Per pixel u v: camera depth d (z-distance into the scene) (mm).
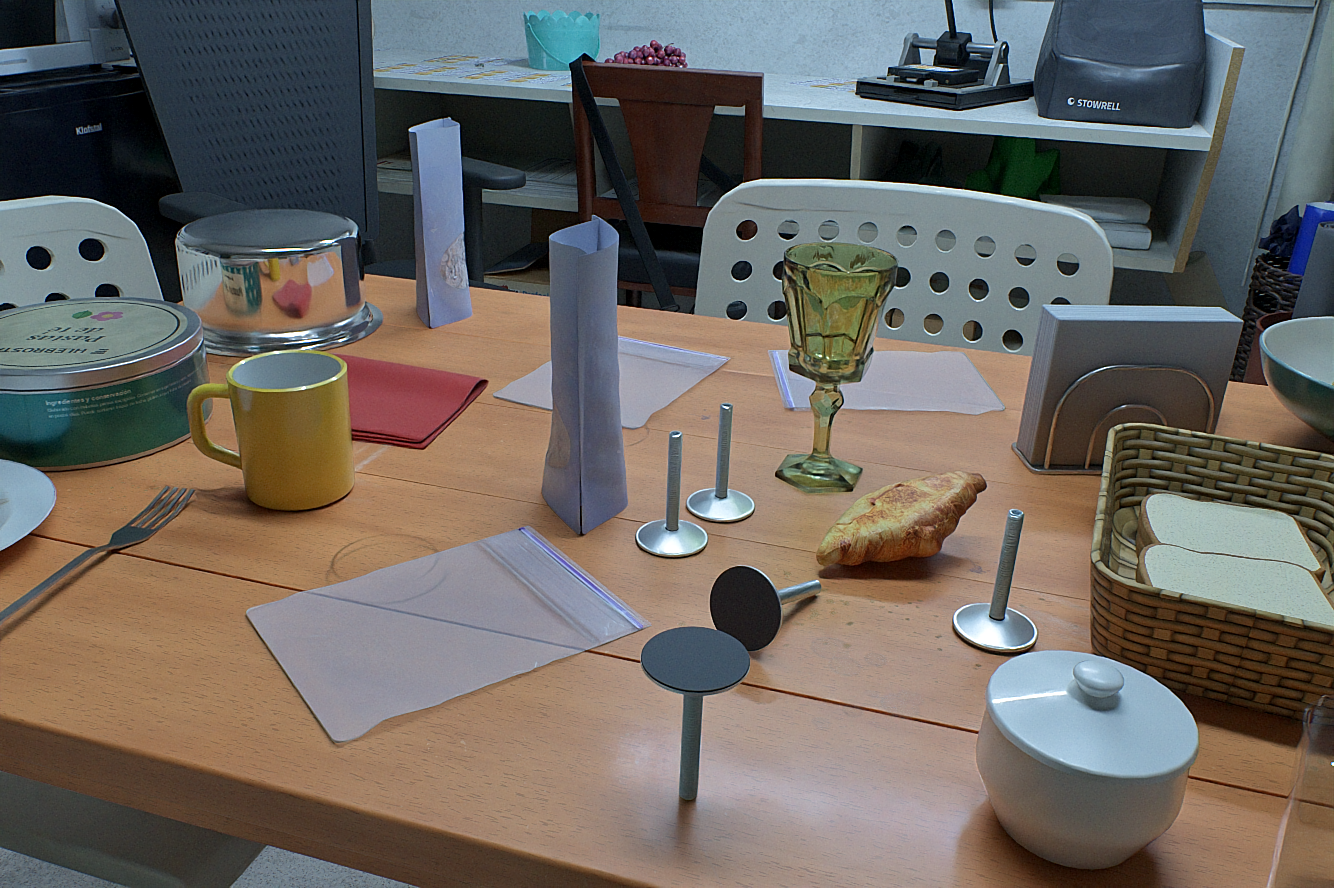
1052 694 509
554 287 739
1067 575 750
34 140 1922
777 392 1034
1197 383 873
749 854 513
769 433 948
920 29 2654
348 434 807
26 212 1138
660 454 904
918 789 556
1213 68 2160
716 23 2786
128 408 848
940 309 1354
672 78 2251
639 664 644
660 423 961
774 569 745
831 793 552
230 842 901
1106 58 2171
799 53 2757
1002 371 1103
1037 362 884
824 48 2735
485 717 596
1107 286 1223
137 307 953
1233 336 858
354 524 783
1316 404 870
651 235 2600
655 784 554
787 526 800
